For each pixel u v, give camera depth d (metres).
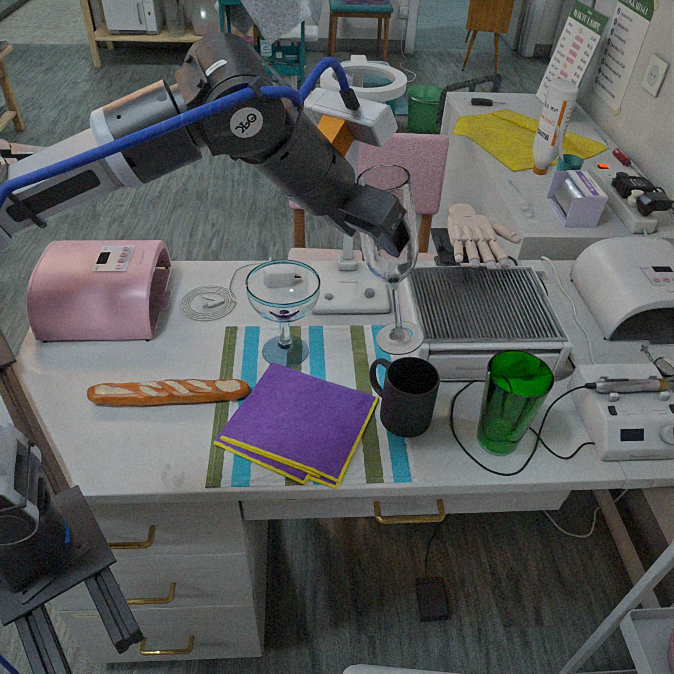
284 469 0.825
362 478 0.824
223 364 0.979
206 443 0.859
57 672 0.599
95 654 1.221
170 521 0.878
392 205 0.474
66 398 0.911
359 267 1.162
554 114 1.412
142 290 0.979
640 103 1.585
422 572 1.513
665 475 0.848
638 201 1.321
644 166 1.573
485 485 0.828
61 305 0.967
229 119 0.393
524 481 0.832
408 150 1.520
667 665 0.986
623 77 1.663
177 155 0.405
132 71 4.166
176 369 0.967
